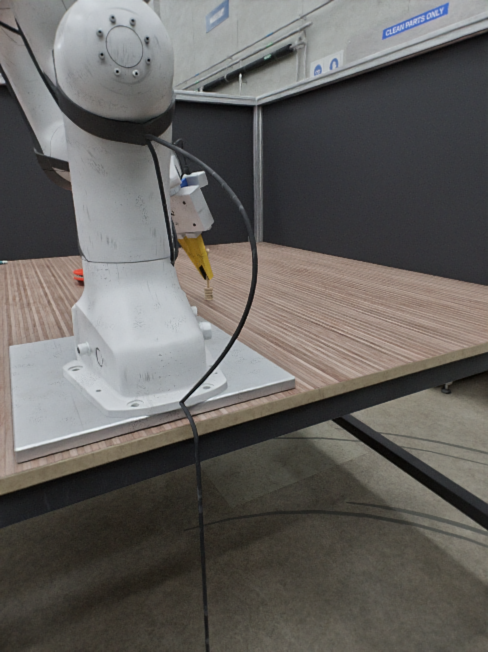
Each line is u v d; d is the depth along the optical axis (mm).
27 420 437
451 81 1032
